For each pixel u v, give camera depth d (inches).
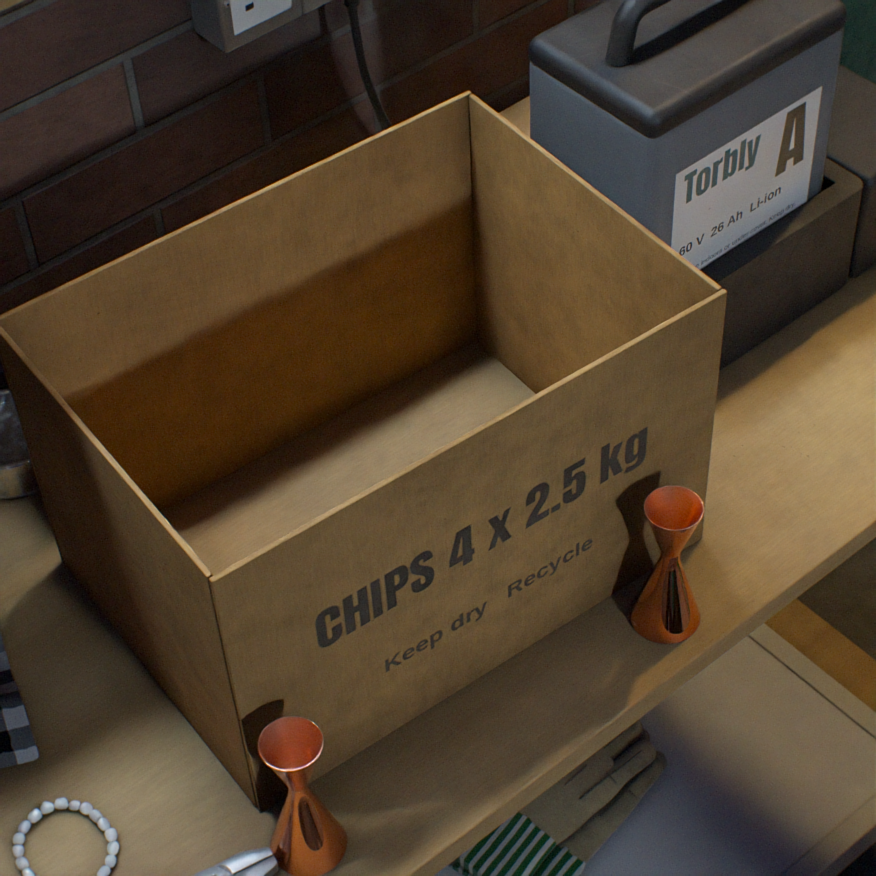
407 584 46.04
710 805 75.69
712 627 51.87
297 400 56.27
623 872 73.82
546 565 49.56
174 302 50.60
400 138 52.05
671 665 51.07
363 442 57.11
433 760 49.34
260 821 48.31
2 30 51.47
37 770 49.63
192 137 58.58
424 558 45.75
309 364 55.59
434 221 55.08
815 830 74.70
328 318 54.85
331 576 43.85
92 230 58.03
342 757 49.21
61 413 45.42
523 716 50.16
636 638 51.73
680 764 77.06
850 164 58.37
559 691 50.65
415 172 53.28
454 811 48.27
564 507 48.32
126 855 47.79
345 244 53.34
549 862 73.38
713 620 52.03
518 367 58.25
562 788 74.90
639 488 50.07
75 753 49.95
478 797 48.52
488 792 48.61
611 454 48.10
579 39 52.05
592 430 46.88
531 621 50.90
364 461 56.58
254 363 54.08
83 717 50.72
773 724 78.18
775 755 77.15
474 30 64.48
